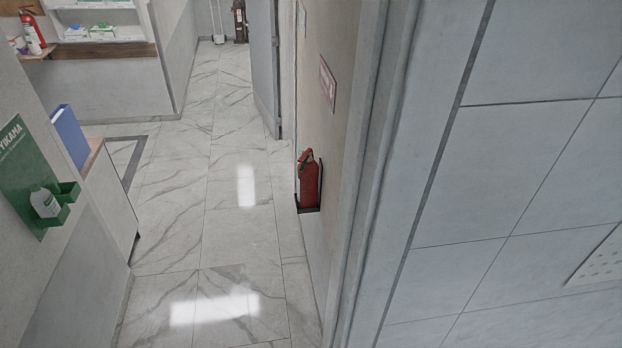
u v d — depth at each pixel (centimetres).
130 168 331.5
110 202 218.1
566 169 55.8
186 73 474.1
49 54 334.1
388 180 48.2
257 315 218.9
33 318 133.8
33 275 136.2
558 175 56.4
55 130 159.6
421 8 34.1
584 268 80.3
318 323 216.0
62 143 164.4
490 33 38.0
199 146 364.1
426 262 66.6
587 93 46.1
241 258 253.0
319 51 145.5
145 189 308.7
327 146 146.2
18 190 131.4
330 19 121.9
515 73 42.0
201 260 250.5
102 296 190.6
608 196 63.1
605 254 77.6
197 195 304.6
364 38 48.0
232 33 631.6
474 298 80.9
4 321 119.3
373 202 52.6
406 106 40.7
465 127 46.2
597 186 60.4
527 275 78.0
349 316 75.5
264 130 393.2
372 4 40.7
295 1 193.9
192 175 326.1
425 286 72.8
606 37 41.0
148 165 336.0
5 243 122.9
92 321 177.6
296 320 217.1
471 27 35.7
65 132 177.0
